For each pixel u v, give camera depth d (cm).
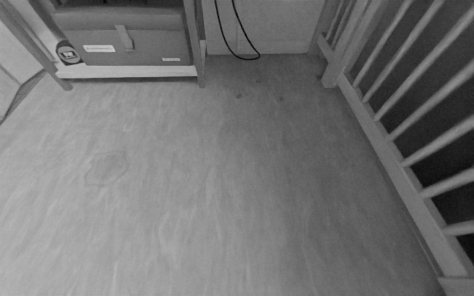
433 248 34.3
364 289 35.5
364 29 49.2
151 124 57.9
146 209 43.3
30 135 54.8
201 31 71.1
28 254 37.9
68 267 36.7
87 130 56.2
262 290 35.2
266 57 80.2
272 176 48.5
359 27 51.0
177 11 52.3
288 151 53.0
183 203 44.2
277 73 73.8
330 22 70.2
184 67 63.2
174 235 40.3
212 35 74.9
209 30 73.4
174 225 41.4
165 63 62.6
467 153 168.5
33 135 54.8
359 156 52.4
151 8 53.2
